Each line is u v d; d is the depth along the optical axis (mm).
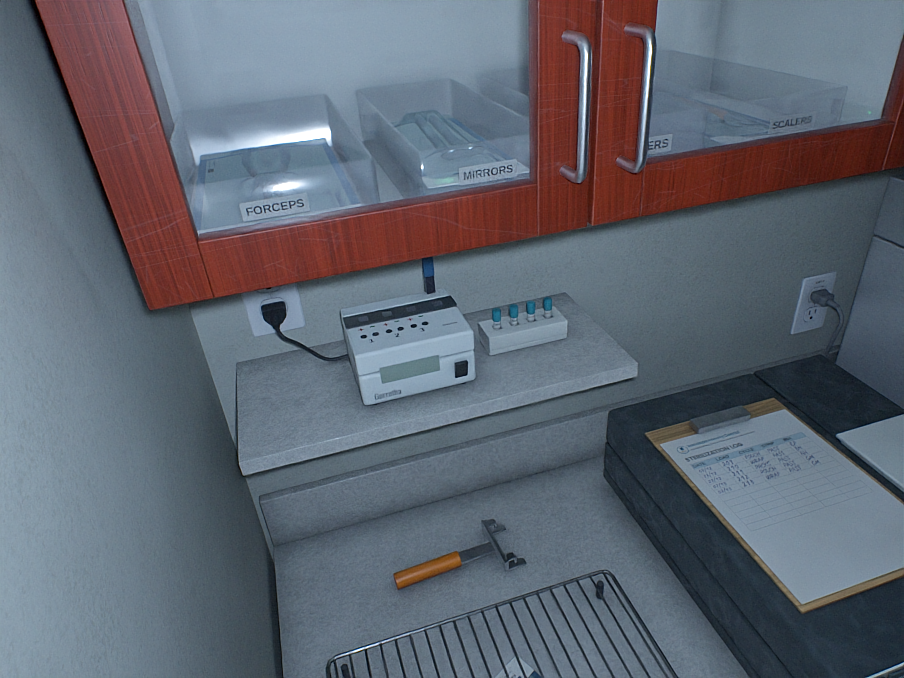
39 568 288
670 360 1107
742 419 952
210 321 822
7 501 273
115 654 349
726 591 788
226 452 842
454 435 1043
